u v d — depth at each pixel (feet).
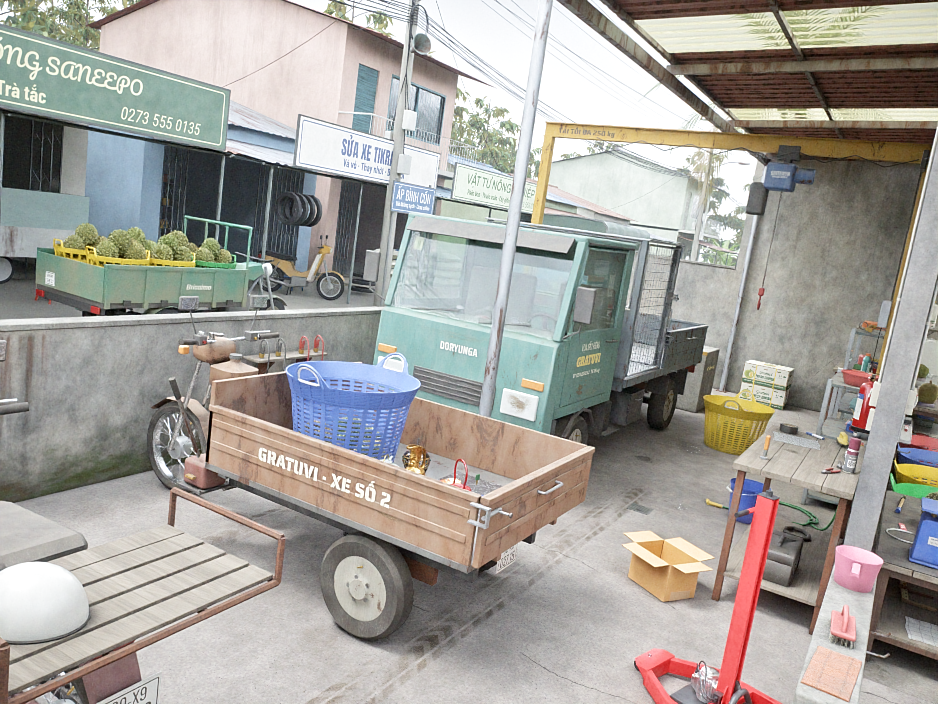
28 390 14.098
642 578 14.486
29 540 7.234
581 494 13.052
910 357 11.696
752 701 10.983
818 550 16.053
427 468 13.294
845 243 34.479
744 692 10.446
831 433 20.978
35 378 14.166
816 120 27.038
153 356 16.299
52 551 7.200
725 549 14.194
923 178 22.701
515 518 10.794
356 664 10.754
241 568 7.519
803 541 14.912
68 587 6.066
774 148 24.866
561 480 12.028
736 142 25.449
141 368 16.102
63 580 6.076
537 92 14.847
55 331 14.313
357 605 11.327
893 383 11.836
